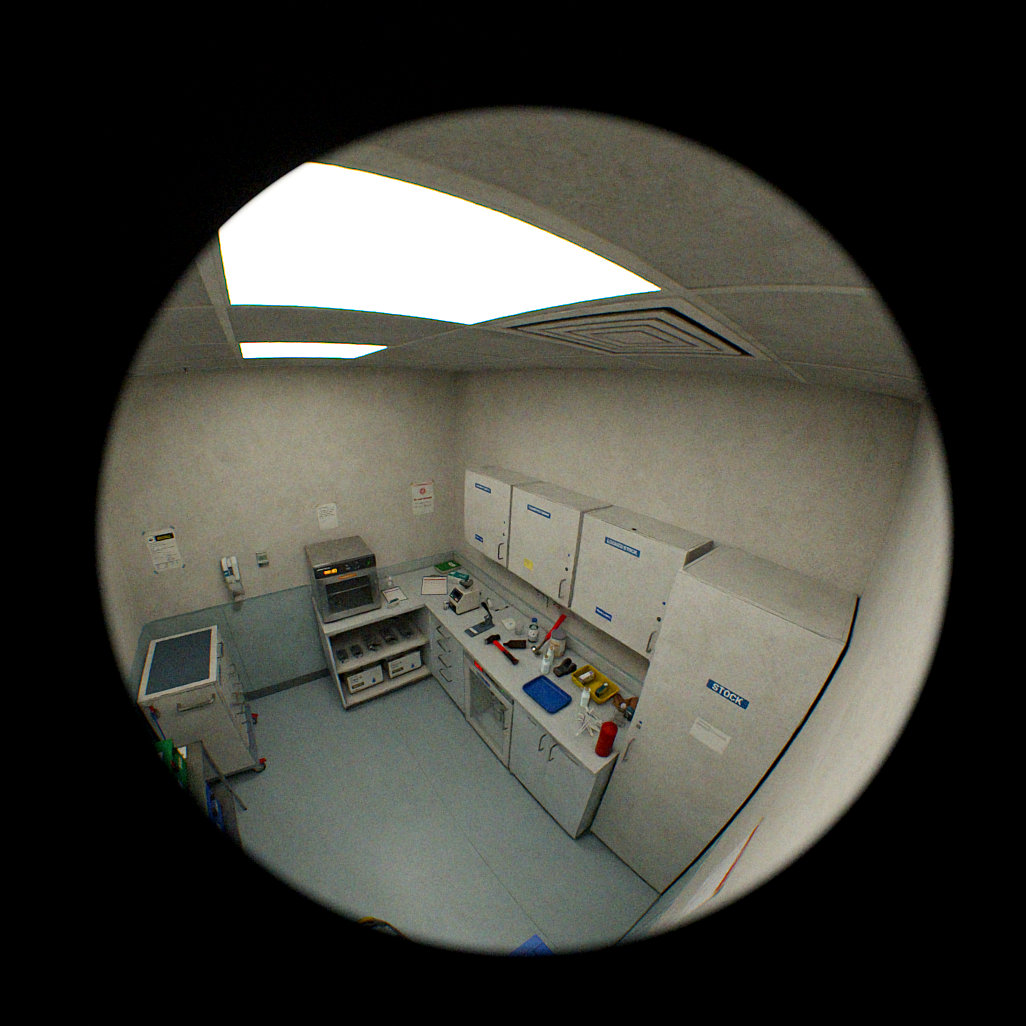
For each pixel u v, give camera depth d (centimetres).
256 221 25.4
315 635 286.5
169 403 170.5
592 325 76.7
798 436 116.9
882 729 26.0
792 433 118.4
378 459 276.7
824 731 55.4
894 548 68.6
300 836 168.4
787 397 116.9
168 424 174.0
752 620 101.5
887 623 46.6
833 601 102.9
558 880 164.8
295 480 240.5
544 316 71.7
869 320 37.2
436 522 331.2
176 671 163.9
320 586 229.6
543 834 192.6
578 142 17.8
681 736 128.5
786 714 95.0
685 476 157.7
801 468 118.3
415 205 27.0
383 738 251.2
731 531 145.2
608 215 28.0
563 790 180.6
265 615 253.2
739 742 108.9
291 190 21.4
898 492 92.7
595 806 178.7
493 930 136.0
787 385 115.8
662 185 21.6
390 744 247.0
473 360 186.3
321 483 253.6
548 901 152.9
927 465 53.4
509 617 270.4
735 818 110.7
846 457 104.9
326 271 43.5
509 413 248.7
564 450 214.4
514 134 17.3
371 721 264.8
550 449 223.6
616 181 22.1
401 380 266.6
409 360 191.2
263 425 214.4
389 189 23.8
